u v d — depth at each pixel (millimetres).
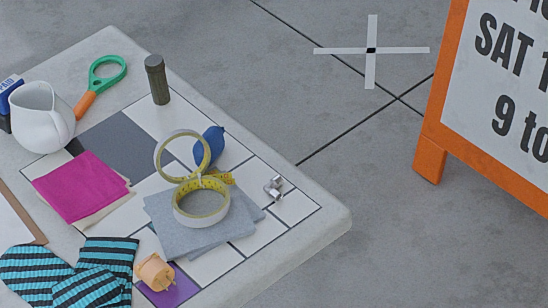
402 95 2893
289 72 2982
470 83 2473
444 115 2560
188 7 3215
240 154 1724
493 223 2560
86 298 1519
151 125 1786
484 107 2462
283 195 1657
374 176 2693
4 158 1763
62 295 1529
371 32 3067
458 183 2655
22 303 1557
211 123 1777
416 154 2666
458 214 2588
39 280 1573
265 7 3184
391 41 3035
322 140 2793
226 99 2928
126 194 1680
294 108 2883
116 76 1858
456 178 2666
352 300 2442
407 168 2703
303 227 1612
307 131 2820
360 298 2444
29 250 1610
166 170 1713
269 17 3151
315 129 2823
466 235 2542
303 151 2772
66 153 1758
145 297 1546
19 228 1649
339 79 2946
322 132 2813
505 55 2375
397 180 2678
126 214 1657
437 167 2626
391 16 3109
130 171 1718
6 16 3260
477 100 2471
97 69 1895
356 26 3092
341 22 3109
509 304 2399
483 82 2443
